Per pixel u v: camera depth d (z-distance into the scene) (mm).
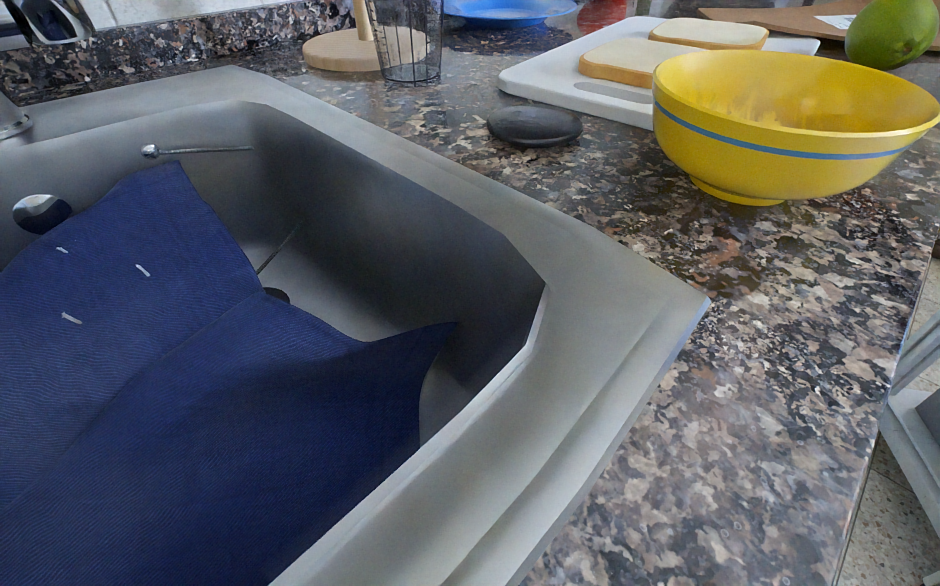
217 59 470
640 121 310
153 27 428
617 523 117
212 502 258
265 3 502
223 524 252
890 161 190
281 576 105
